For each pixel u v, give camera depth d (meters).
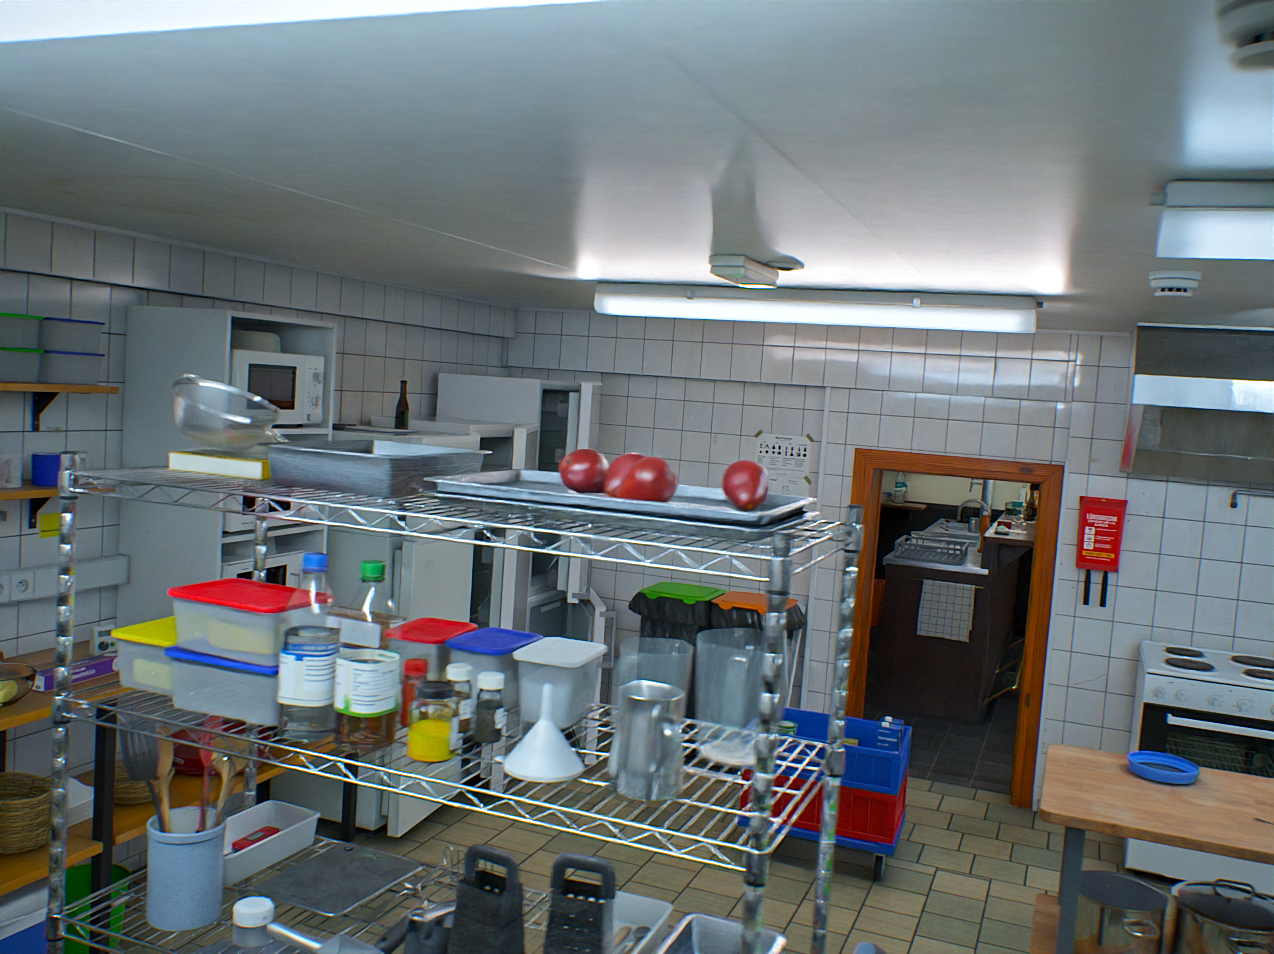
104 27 0.970
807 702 5.662
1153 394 4.277
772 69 1.357
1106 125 1.507
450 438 4.486
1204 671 4.458
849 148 1.752
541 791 5.072
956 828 4.962
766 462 5.739
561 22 1.233
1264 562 4.852
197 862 1.839
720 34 1.237
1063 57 1.234
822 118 1.576
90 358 3.642
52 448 3.539
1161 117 1.448
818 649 5.630
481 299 5.742
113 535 3.795
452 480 1.734
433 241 3.362
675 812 4.929
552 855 4.393
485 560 5.354
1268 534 4.842
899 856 4.612
